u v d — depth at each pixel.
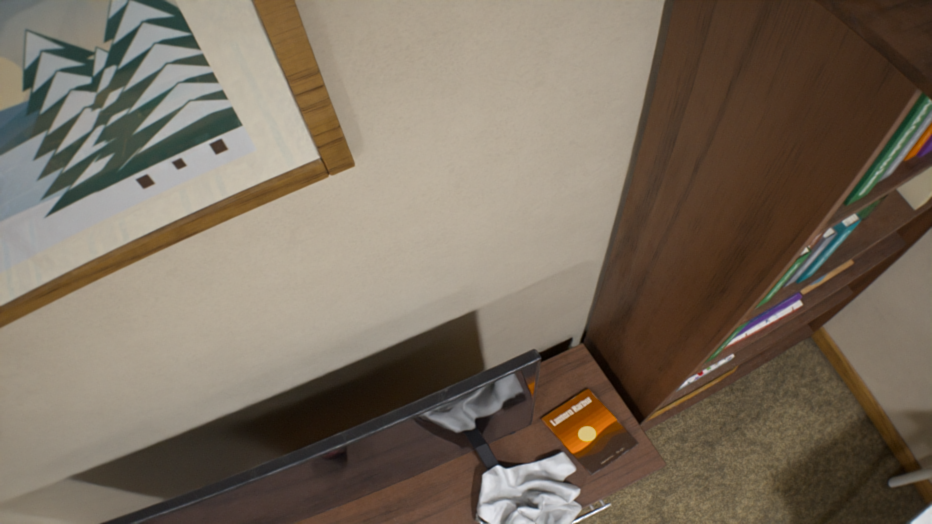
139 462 1.154
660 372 1.289
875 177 0.690
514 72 0.675
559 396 1.545
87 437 0.958
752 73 0.601
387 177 0.739
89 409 0.879
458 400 0.964
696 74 0.692
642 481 1.925
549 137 0.816
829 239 0.898
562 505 1.392
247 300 0.827
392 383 1.368
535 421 1.518
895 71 0.426
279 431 1.333
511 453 1.482
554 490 1.399
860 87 0.473
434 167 0.763
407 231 0.861
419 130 0.691
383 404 1.473
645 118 0.879
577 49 0.684
